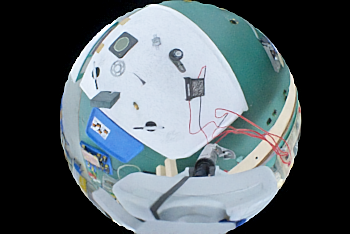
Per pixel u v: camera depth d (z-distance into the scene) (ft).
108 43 0.672
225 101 1.430
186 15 0.708
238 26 0.754
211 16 0.699
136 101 1.229
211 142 2.023
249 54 1.107
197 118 1.518
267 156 0.623
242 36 0.897
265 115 1.949
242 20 0.545
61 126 2.326
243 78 1.364
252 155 0.793
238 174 0.322
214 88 1.299
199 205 0.173
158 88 1.192
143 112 1.327
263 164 0.635
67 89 1.954
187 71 1.133
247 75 1.337
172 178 0.387
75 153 4.748
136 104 1.211
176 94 1.274
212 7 0.468
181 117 1.466
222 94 1.363
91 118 1.264
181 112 1.422
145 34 0.771
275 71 1.265
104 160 1.701
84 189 5.268
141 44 0.845
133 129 1.444
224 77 1.224
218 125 1.649
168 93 1.251
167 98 1.284
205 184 0.316
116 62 0.889
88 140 1.520
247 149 2.577
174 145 1.742
